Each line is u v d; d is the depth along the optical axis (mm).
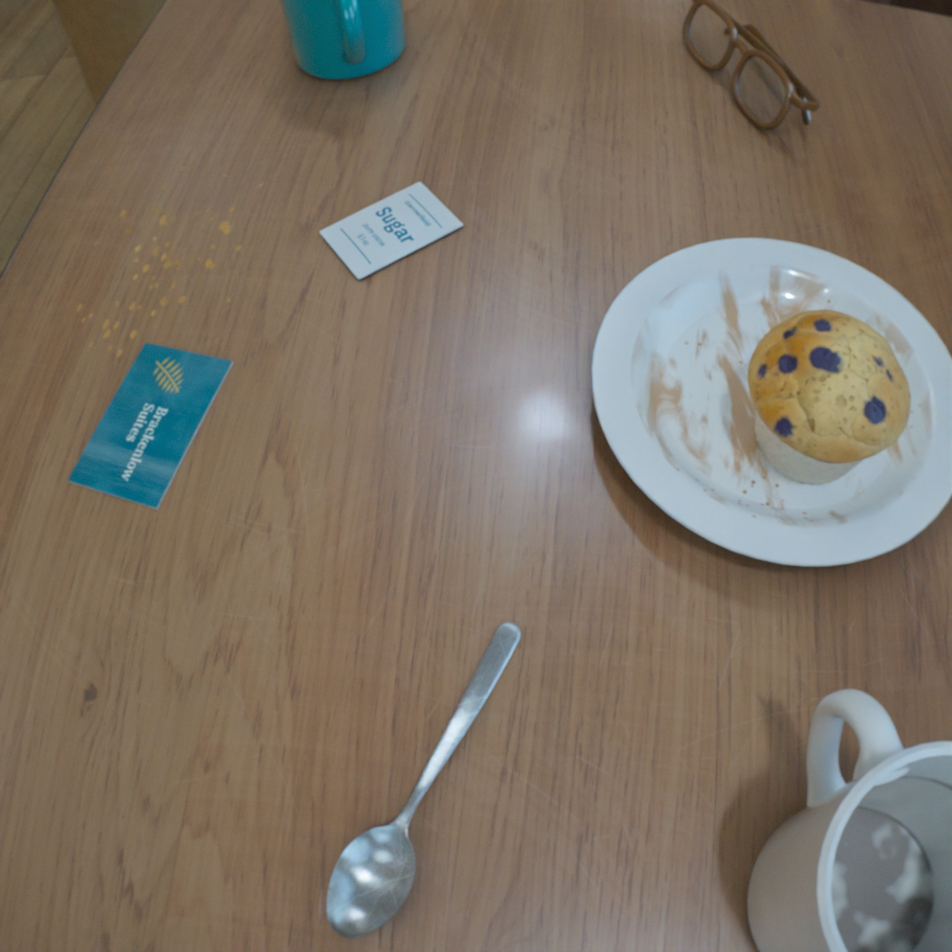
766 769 315
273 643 352
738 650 340
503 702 335
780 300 418
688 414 389
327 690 341
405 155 497
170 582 368
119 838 312
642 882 297
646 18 565
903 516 344
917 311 397
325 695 340
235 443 402
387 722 333
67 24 1266
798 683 331
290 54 563
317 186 488
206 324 440
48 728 335
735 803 309
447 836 310
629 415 376
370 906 295
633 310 405
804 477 361
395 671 344
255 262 460
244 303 445
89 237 482
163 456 399
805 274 413
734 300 419
